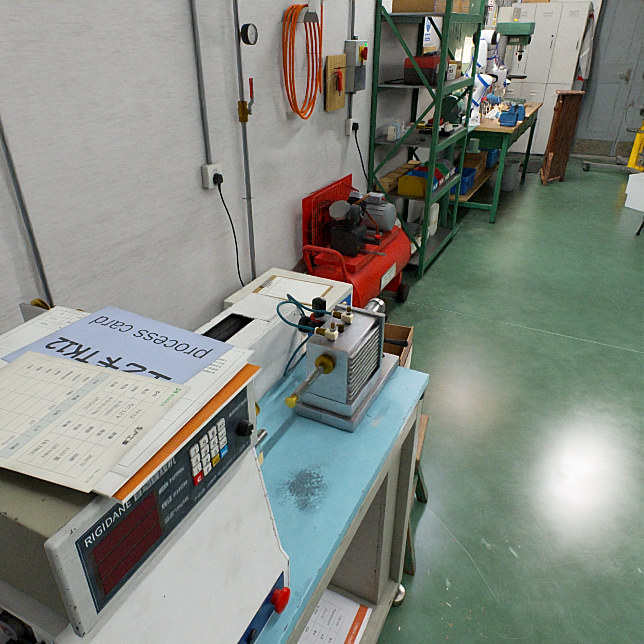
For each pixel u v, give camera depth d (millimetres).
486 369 2742
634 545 1820
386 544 1438
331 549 843
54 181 1490
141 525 476
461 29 4628
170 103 1818
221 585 638
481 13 3613
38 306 971
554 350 2910
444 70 3106
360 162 3421
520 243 4364
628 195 5223
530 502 1975
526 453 2201
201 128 1985
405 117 4010
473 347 2931
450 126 3677
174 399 521
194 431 493
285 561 751
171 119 1838
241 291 2278
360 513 987
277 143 2480
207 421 510
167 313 2041
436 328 3114
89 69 1514
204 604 612
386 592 1545
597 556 1779
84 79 1506
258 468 696
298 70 2506
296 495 935
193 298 2166
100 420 494
